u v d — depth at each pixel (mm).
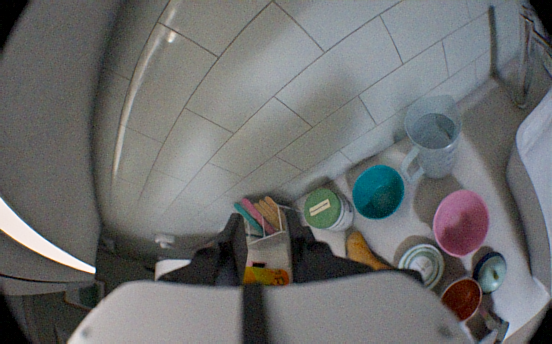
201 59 204
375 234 367
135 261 1455
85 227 330
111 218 571
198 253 76
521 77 93
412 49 204
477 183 227
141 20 134
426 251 265
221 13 159
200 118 284
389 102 296
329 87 267
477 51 169
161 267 553
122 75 185
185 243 886
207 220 636
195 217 605
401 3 144
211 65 214
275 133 337
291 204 578
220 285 73
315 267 63
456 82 245
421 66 228
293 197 558
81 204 273
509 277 103
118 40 142
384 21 173
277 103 283
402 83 260
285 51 213
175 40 173
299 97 278
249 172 426
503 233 152
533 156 105
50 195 115
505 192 169
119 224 628
